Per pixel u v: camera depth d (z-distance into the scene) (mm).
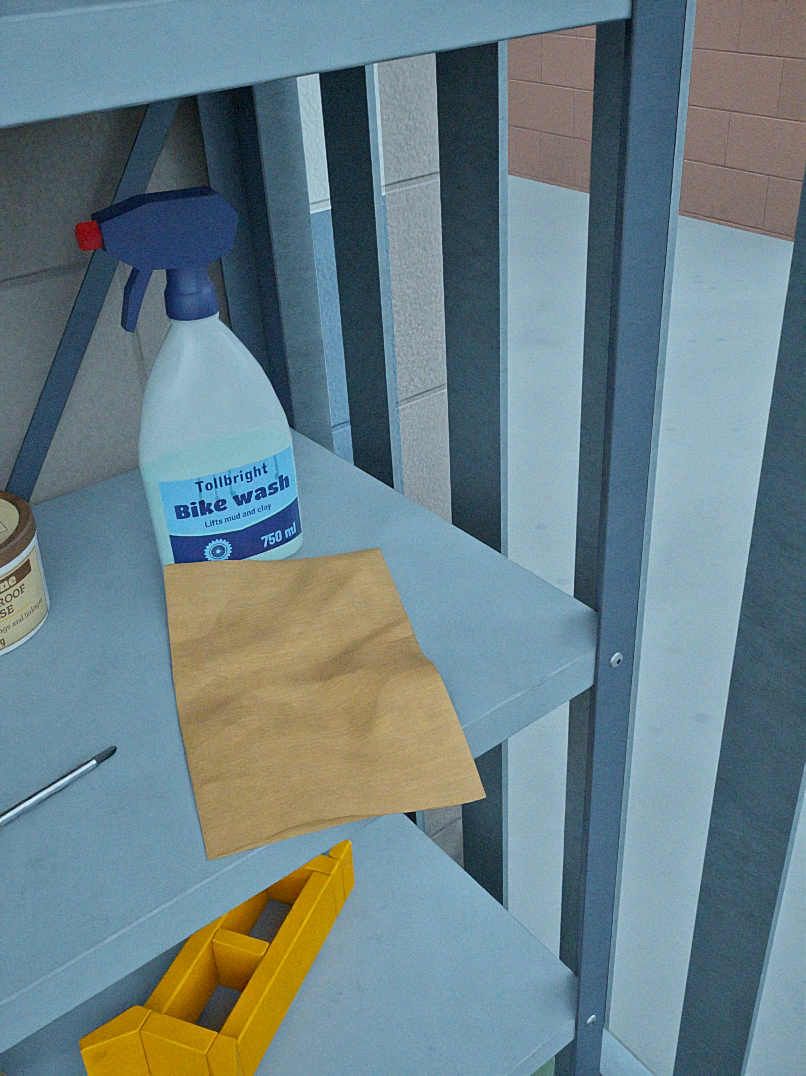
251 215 894
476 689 656
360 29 402
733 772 774
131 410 930
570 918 1048
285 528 775
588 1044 932
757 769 753
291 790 580
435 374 1140
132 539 826
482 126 732
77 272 851
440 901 1007
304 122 923
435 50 427
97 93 352
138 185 829
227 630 718
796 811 740
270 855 565
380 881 1030
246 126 847
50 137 796
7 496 734
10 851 565
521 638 696
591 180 672
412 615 724
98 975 520
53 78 342
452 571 766
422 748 612
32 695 673
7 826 580
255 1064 859
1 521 708
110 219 630
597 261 694
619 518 635
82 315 843
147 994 939
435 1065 870
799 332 593
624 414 597
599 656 684
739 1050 900
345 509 848
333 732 628
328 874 966
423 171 1023
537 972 938
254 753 606
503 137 726
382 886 1025
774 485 647
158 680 679
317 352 1003
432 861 1048
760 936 820
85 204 833
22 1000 495
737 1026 890
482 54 707
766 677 712
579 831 974
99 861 556
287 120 888
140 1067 842
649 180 532
